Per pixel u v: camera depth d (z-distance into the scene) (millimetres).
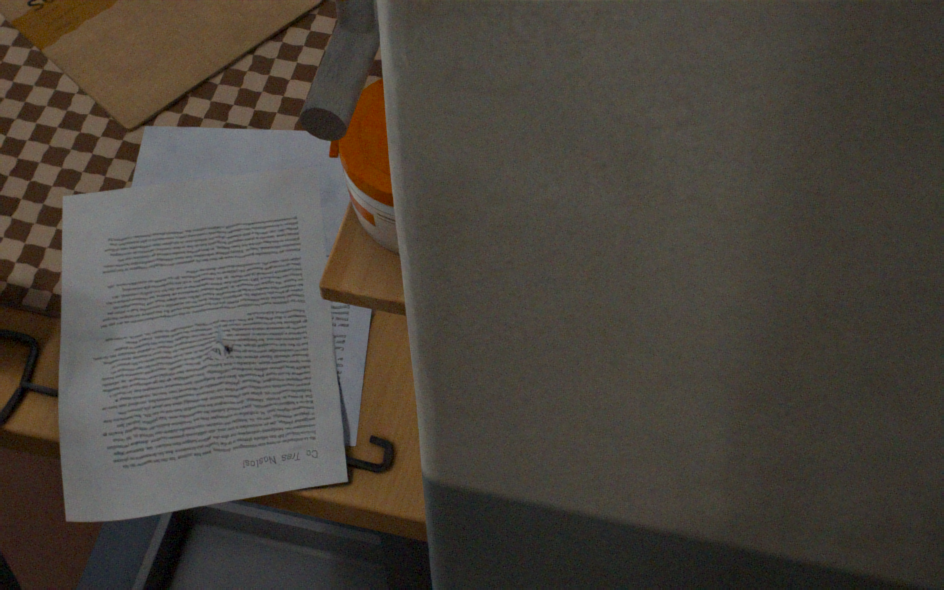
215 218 1371
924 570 868
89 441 1253
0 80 1464
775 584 922
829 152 634
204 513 1973
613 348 777
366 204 1065
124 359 1290
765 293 714
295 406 1262
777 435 801
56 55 1473
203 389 1267
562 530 934
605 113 648
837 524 853
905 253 671
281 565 1960
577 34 618
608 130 655
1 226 1372
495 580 1008
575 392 816
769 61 604
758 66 607
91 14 1500
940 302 690
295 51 1476
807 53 596
